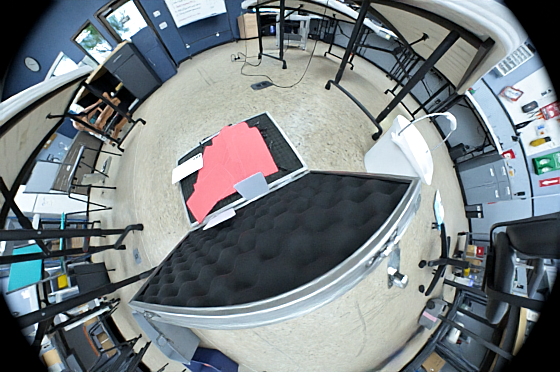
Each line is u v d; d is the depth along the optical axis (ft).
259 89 1.696
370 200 0.292
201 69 2.416
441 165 1.433
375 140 1.427
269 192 1.020
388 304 0.717
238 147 1.160
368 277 0.967
